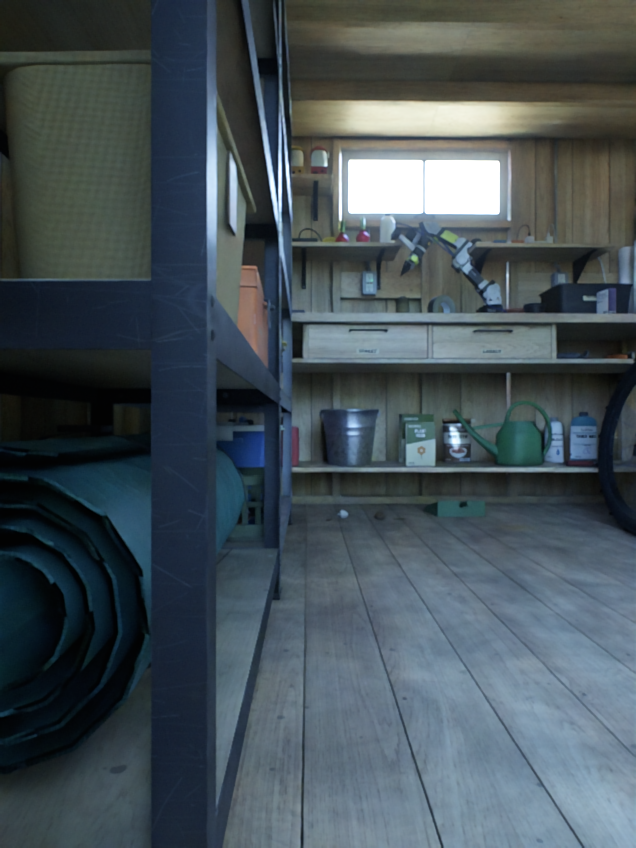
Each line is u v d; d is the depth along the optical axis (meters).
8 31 0.703
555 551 1.864
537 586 1.460
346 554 1.819
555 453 2.812
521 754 0.716
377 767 0.689
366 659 1.005
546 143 3.041
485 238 3.038
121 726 0.566
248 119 0.906
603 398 3.049
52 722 0.463
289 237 2.388
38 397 1.072
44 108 0.473
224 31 0.703
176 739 0.383
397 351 2.479
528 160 3.040
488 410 3.041
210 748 0.396
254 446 1.823
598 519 2.495
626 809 0.614
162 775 0.383
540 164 3.041
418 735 0.760
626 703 0.847
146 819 0.433
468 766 0.691
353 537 2.093
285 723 0.790
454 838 0.571
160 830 0.383
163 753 0.383
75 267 0.481
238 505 1.166
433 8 2.002
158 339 0.382
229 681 0.665
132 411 1.735
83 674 0.560
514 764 0.695
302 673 0.949
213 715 0.408
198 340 0.383
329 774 0.675
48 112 0.474
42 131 0.475
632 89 2.505
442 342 2.482
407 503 2.990
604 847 0.559
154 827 0.383
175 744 0.383
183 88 0.382
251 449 1.823
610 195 3.046
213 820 0.409
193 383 0.383
